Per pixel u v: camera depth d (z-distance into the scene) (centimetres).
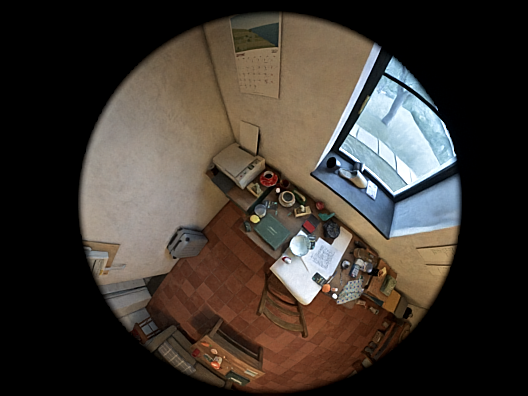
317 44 12.2
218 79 43.1
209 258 138.4
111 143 18.7
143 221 59.4
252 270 134.1
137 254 60.7
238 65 29.9
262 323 102.6
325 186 69.5
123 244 44.2
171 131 47.4
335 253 73.7
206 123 65.0
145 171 46.1
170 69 20.1
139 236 59.2
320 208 82.4
